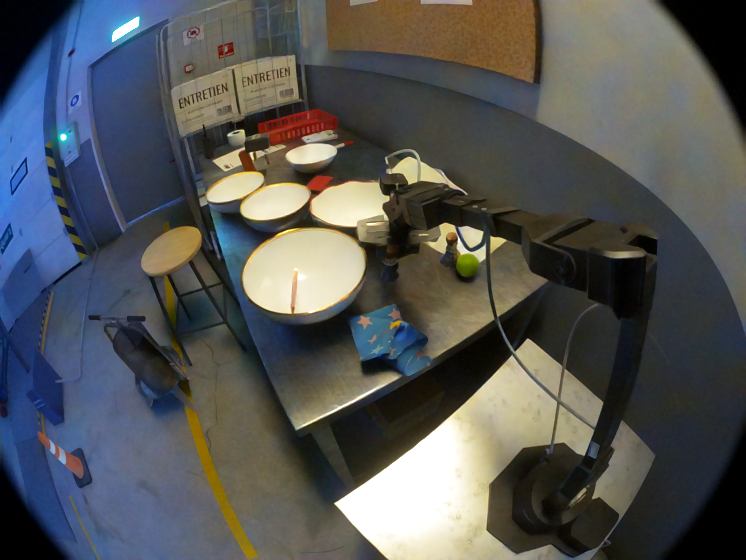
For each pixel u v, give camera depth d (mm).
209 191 919
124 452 1108
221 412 1362
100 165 2027
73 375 1390
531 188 727
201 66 2061
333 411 500
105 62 1348
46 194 1547
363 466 1020
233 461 1187
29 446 584
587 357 727
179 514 936
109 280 2080
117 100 1808
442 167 1010
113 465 1024
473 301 655
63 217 1850
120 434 1181
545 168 658
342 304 538
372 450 1065
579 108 485
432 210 388
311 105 1723
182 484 1061
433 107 906
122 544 604
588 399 479
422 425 1126
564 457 343
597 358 691
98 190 2140
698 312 333
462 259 674
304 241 693
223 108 1456
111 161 2180
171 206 2835
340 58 1220
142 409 1321
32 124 791
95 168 1983
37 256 1750
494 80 654
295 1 1265
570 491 243
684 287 375
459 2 537
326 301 646
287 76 1524
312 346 593
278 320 532
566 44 401
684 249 356
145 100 2036
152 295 1935
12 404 730
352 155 1195
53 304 1890
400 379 546
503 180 803
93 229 2316
